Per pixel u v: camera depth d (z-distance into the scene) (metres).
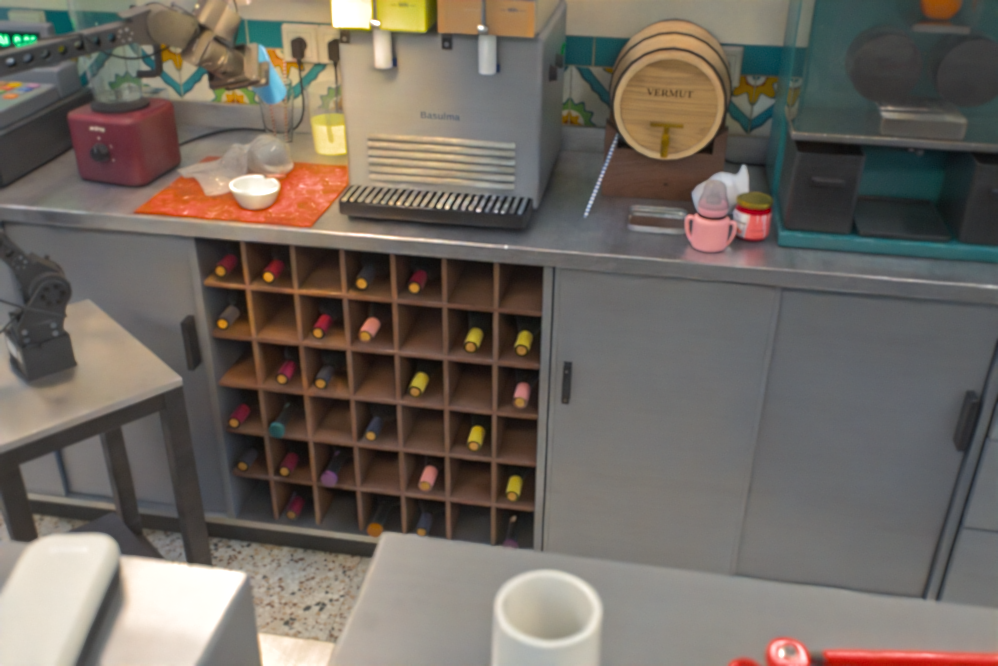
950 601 2.127
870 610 0.437
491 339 2.157
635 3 2.227
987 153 1.970
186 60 1.736
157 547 2.483
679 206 2.096
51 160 2.297
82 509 2.547
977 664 0.383
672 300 1.928
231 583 0.503
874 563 2.163
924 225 1.933
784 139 2.037
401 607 0.435
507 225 1.937
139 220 2.015
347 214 1.985
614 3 2.235
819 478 2.084
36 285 1.730
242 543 2.499
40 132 2.236
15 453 1.632
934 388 1.941
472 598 0.440
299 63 2.385
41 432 1.649
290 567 2.426
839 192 1.858
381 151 2.014
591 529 2.230
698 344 1.964
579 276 1.937
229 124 2.521
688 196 2.112
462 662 0.408
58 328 1.774
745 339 1.941
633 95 1.954
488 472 2.359
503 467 2.336
